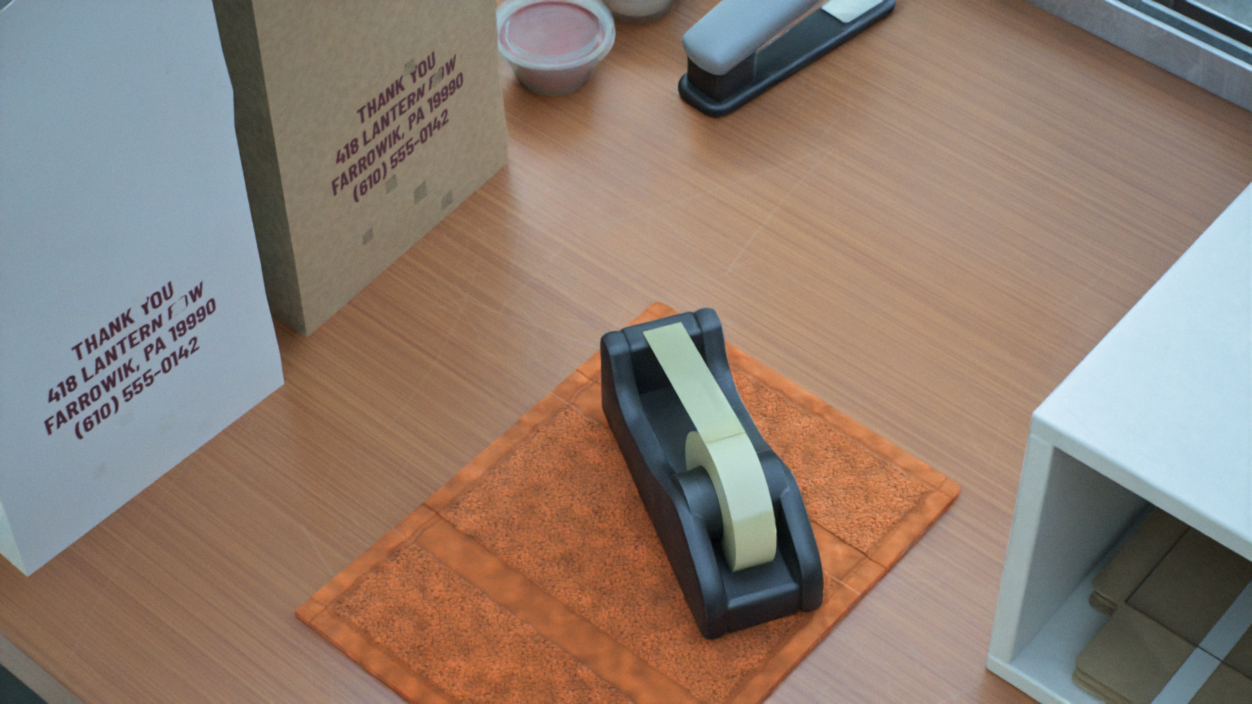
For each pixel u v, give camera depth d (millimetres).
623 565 1062
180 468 1108
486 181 1240
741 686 1017
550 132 1266
